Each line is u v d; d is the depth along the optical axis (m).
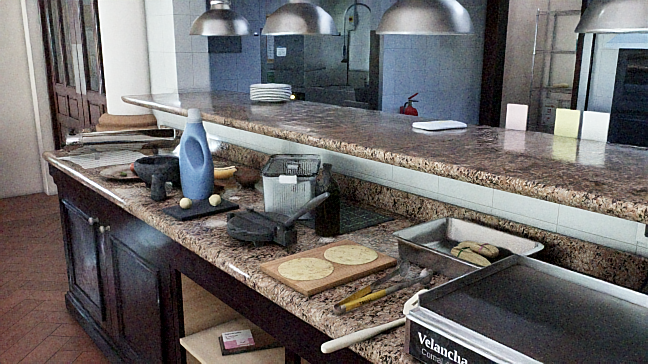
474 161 1.392
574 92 5.023
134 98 2.846
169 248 1.857
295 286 1.315
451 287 1.095
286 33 2.208
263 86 2.759
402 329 1.143
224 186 2.197
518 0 5.900
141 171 2.117
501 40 5.611
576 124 1.744
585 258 1.411
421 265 1.456
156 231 1.923
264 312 1.436
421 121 2.072
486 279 1.153
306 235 1.689
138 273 2.201
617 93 4.017
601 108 4.883
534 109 6.509
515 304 1.045
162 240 1.894
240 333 1.969
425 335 0.989
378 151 1.534
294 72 6.993
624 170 1.301
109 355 2.623
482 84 5.748
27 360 2.647
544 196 1.176
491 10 5.539
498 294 1.086
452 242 1.629
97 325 2.763
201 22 2.725
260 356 1.865
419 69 5.127
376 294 1.250
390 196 1.914
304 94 6.924
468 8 5.405
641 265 1.308
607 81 4.809
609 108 4.831
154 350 2.194
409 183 1.870
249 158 2.589
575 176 1.242
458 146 1.588
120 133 2.782
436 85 5.321
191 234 1.695
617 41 3.857
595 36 4.766
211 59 3.791
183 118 3.113
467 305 1.040
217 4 2.771
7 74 5.159
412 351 1.021
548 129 6.092
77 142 2.705
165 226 1.798
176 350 2.017
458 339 0.938
